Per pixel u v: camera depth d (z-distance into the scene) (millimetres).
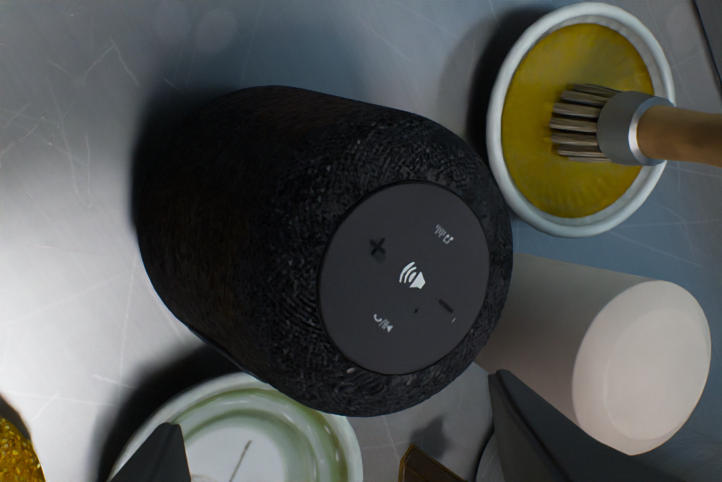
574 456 105
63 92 320
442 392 411
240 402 357
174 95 337
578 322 309
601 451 105
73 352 337
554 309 322
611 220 409
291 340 252
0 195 317
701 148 333
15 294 324
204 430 354
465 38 387
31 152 319
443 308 267
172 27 333
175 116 339
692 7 438
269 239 247
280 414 366
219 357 362
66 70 319
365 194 250
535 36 375
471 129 395
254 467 367
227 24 341
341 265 250
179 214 288
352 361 258
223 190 268
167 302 320
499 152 376
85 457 345
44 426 337
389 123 260
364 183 251
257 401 360
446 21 381
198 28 337
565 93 391
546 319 322
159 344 350
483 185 271
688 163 453
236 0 341
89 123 326
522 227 416
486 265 271
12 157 317
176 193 293
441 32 381
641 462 101
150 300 346
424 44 379
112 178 332
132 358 347
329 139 254
